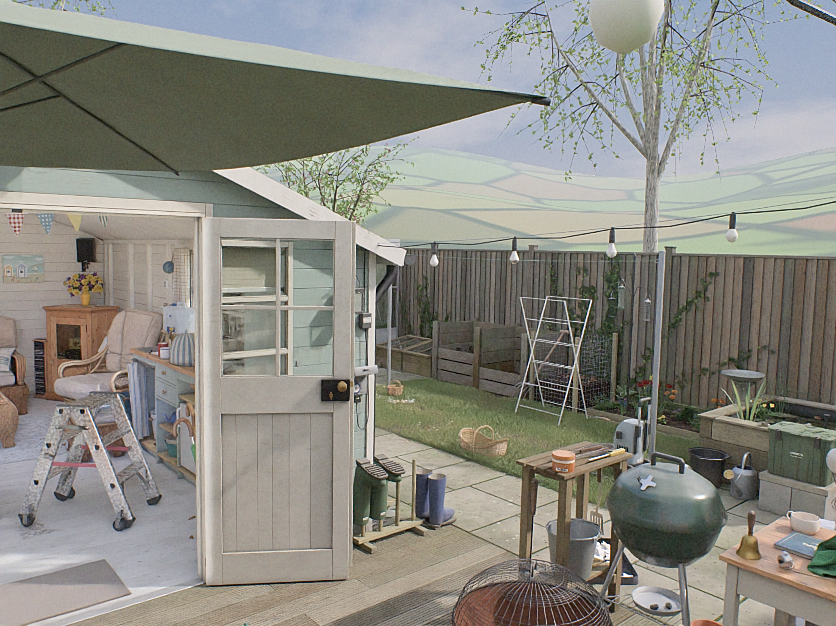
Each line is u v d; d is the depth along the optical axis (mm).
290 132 1710
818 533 2547
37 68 1685
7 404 5679
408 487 5023
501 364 8866
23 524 4144
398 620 3207
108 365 6736
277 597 3399
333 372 3477
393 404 7567
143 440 5742
